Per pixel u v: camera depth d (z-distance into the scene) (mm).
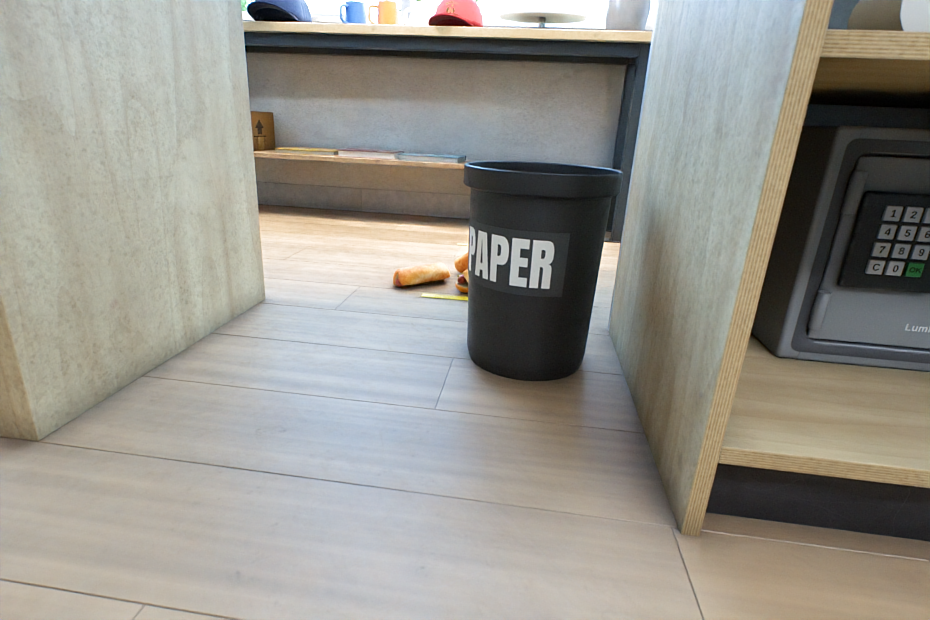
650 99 870
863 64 420
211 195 934
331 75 2168
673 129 707
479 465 630
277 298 1172
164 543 494
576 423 730
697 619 443
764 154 420
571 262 778
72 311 666
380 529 524
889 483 529
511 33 1729
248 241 1072
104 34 676
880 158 613
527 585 468
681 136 665
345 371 848
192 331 915
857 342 686
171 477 584
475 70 2084
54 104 615
